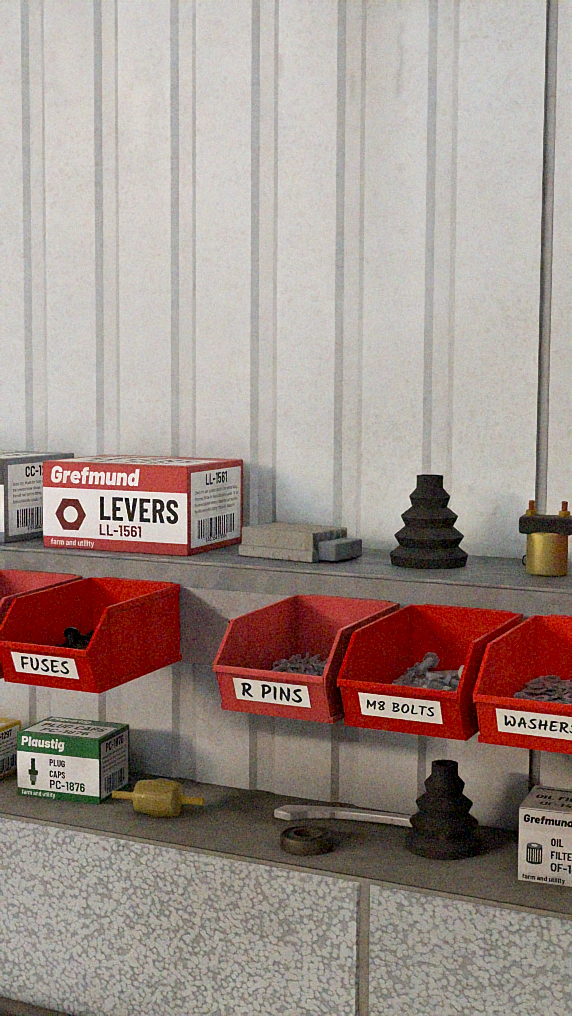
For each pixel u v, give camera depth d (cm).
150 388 162.1
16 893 151.7
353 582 133.7
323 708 118.4
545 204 140.7
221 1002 141.3
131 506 146.5
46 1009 150.1
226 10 153.8
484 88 141.8
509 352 142.9
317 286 151.7
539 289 141.0
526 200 140.9
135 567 144.4
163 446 162.0
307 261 152.0
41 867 149.9
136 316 162.1
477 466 145.5
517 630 119.5
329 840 140.3
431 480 137.7
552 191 140.2
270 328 155.2
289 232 152.7
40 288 168.3
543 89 139.2
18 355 169.9
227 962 140.6
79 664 128.4
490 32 141.1
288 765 158.2
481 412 144.8
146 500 145.7
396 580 131.8
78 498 148.9
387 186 147.2
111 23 160.9
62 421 167.9
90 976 148.2
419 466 148.3
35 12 165.3
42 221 167.3
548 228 140.7
